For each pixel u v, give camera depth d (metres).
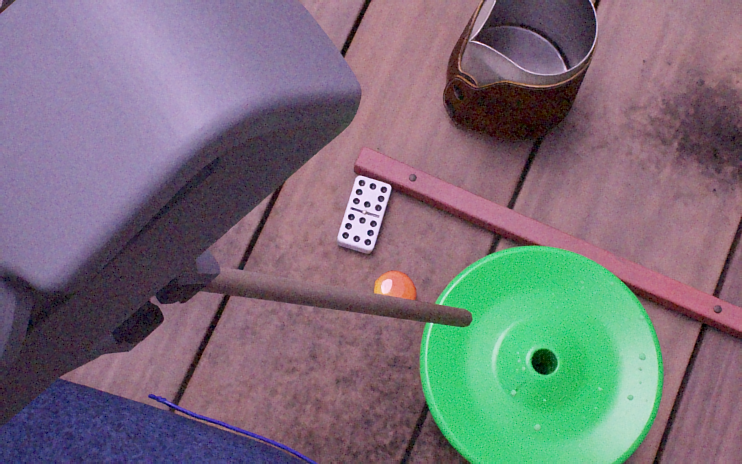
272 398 0.843
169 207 0.296
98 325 0.330
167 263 0.322
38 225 0.267
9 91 0.271
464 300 0.801
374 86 0.907
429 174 0.877
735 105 0.925
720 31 0.941
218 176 0.296
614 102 0.919
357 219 0.867
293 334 0.855
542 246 0.813
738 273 0.893
